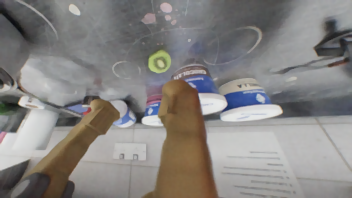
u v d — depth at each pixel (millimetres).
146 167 445
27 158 652
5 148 749
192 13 139
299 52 188
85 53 203
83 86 315
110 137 550
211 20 146
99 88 323
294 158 336
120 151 495
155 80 277
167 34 165
